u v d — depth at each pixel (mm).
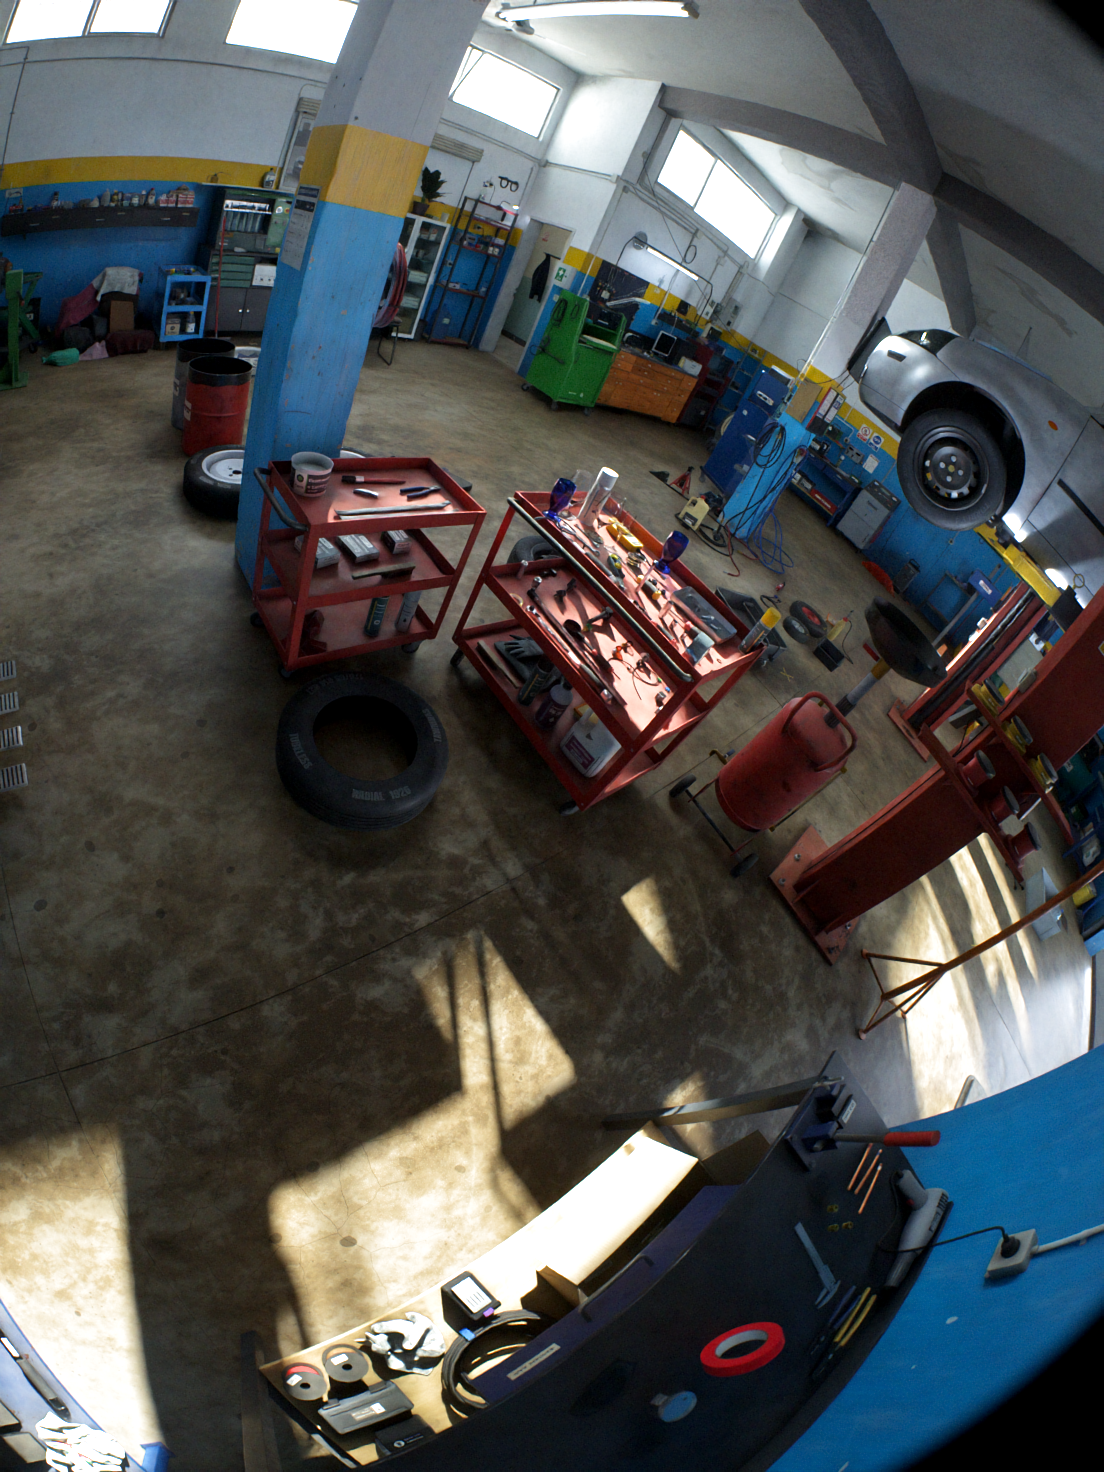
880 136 2089
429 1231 972
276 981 1356
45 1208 686
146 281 4228
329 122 1121
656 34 2345
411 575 2083
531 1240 835
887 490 6450
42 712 1628
